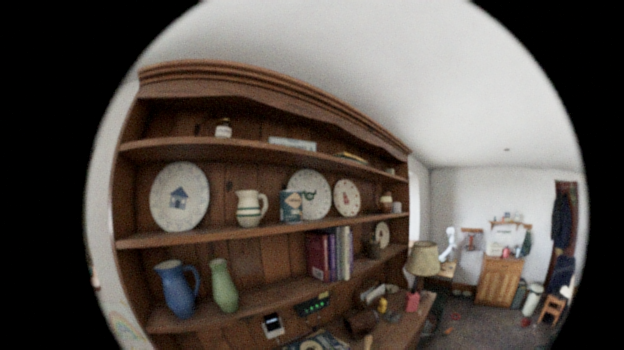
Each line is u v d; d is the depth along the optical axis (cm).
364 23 22.9
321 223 54.4
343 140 85.5
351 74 54.1
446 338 113.3
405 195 113.3
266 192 57.2
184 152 27.3
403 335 63.6
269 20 17.5
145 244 16.4
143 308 13.1
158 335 13.9
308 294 51.4
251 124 49.7
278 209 61.1
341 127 59.4
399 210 103.6
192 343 29.0
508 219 136.3
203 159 36.7
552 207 61.5
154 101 14.1
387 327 72.8
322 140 75.0
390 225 124.9
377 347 58.2
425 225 223.8
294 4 12.5
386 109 84.3
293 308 65.7
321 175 73.1
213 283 33.2
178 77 13.7
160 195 27.3
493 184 157.8
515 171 121.3
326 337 66.2
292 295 50.2
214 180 42.7
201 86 21.2
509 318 82.7
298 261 68.1
